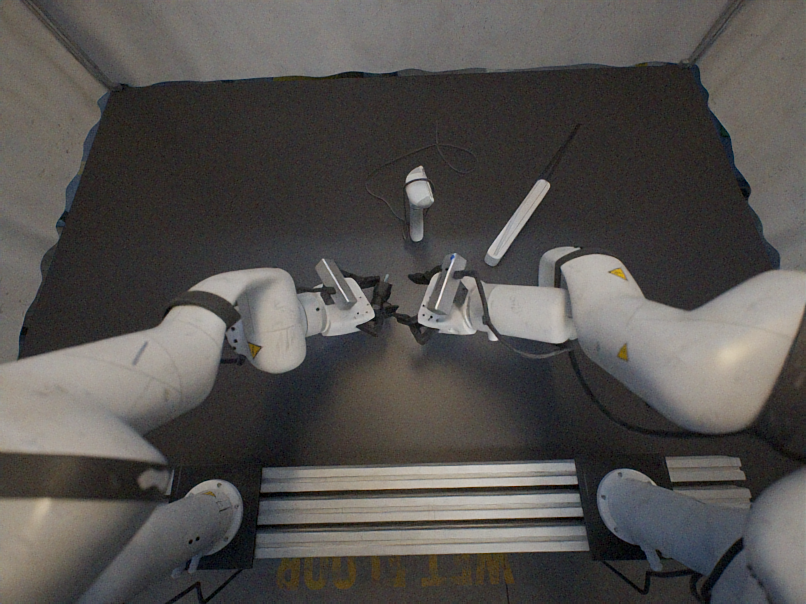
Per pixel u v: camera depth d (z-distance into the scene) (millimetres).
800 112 772
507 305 456
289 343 432
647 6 903
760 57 849
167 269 864
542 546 620
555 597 1351
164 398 270
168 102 1050
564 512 637
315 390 758
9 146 817
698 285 819
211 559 620
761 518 200
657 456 659
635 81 1036
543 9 907
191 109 1039
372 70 1063
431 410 739
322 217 904
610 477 640
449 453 711
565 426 723
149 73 1048
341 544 634
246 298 413
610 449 706
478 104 1020
